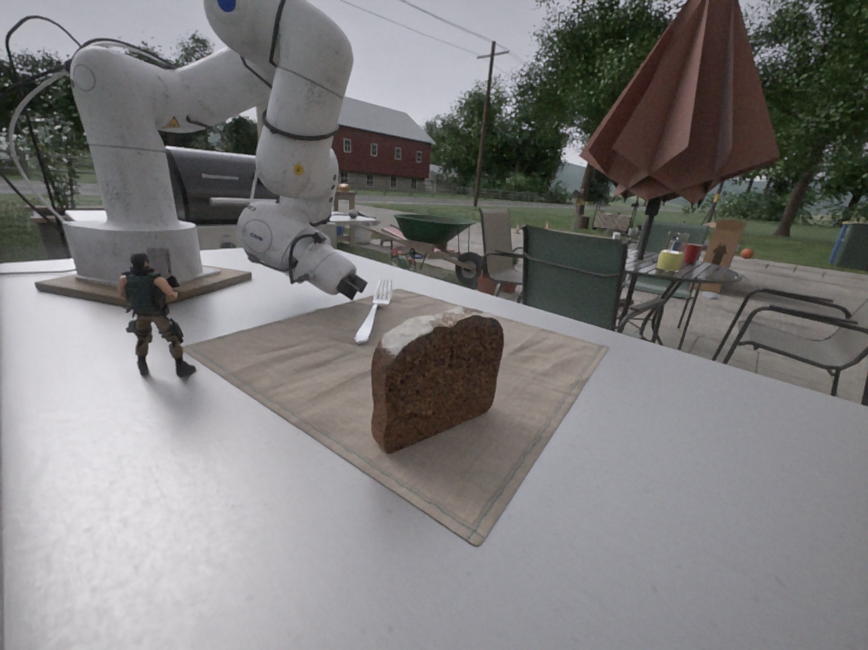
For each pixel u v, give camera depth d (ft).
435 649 0.465
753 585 0.576
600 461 0.823
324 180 1.573
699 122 6.316
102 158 1.469
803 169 54.684
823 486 0.801
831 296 17.448
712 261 15.837
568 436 0.900
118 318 1.361
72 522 0.588
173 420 0.842
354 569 0.553
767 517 0.707
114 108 1.412
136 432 0.796
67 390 0.919
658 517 0.688
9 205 24.464
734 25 5.936
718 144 6.180
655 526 0.668
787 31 54.991
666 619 0.519
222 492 0.666
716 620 0.523
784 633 0.513
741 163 6.126
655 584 0.566
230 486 0.680
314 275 1.533
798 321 12.864
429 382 0.783
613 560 0.599
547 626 0.499
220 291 1.752
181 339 1.019
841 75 46.204
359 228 20.774
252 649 0.450
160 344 1.192
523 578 0.559
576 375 1.205
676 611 0.531
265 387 0.996
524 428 0.912
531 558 0.591
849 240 27.124
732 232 15.179
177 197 4.423
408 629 0.483
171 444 0.770
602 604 0.532
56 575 0.512
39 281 1.574
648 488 0.756
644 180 6.847
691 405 1.086
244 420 0.862
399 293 1.941
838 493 0.784
